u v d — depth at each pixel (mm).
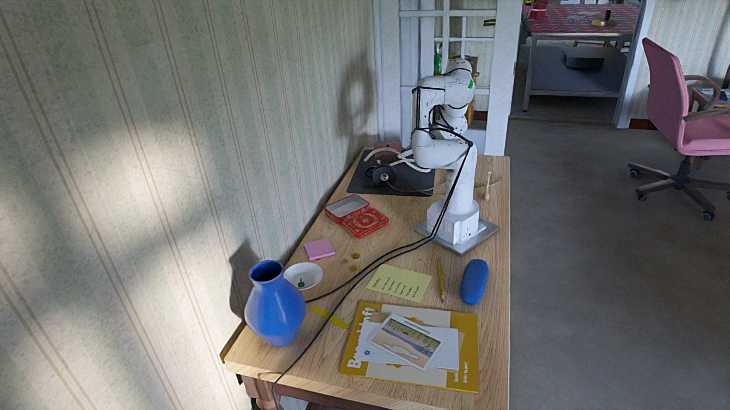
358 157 1785
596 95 3924
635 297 2022
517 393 1640
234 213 974
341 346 959
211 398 950
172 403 820
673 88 2316
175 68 744
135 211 689
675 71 2187
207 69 829
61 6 530
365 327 995
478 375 874
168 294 784
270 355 948
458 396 837
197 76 803
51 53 525
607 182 2951
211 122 859
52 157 542
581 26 3922
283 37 1114
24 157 507
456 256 1204
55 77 534
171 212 772
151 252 732
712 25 3156
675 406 1542
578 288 2100
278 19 1078
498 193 1478
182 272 817
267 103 1069
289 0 1124
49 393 565
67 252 576
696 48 3265
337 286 1128
